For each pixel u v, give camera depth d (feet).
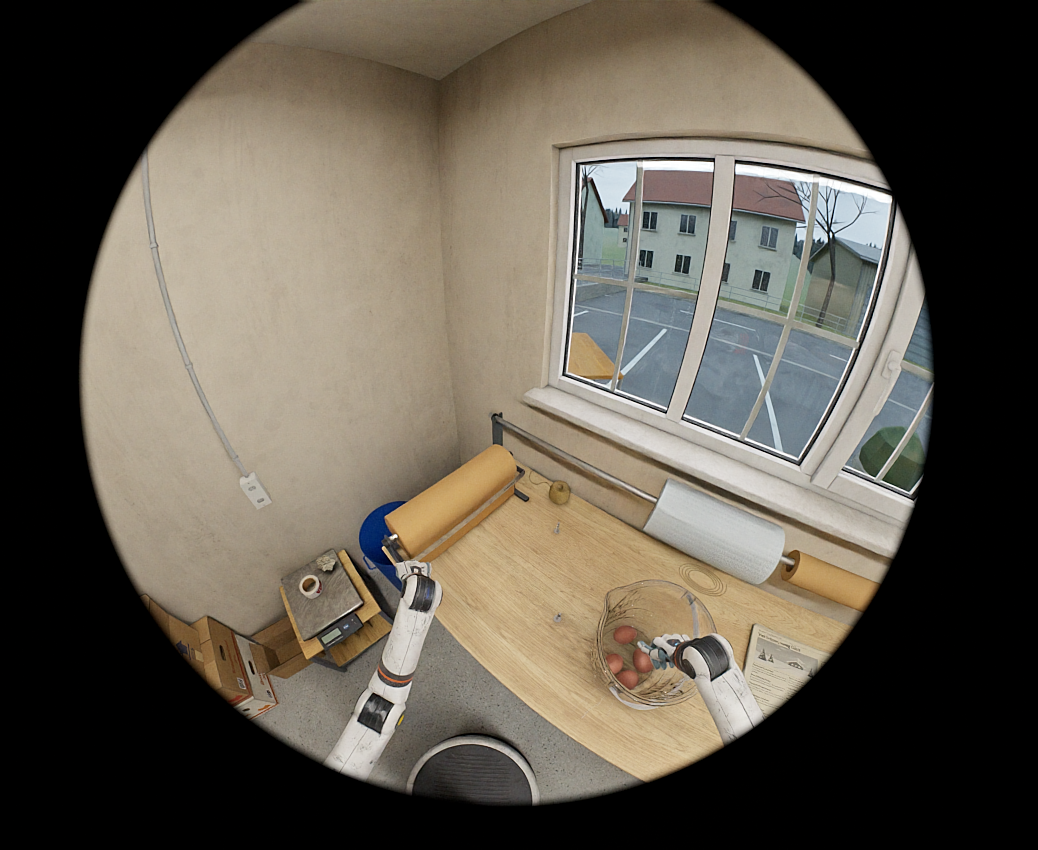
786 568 1.516
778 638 1.378
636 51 1.298
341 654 2.889
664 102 1.421
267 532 2.915
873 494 1.112
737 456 2.166
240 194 1.752
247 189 1.785
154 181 1.011
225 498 2.380
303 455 3.219
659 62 1.250
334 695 2.394
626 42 1.293
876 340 1.026
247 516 2.649
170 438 1.765
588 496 3.622
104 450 1.097
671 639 1.156
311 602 2.849
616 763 0.871
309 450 3.279
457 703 2.664
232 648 1.999
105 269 0.896
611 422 2.881
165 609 1.492
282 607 3.197
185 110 0.910
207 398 2.081
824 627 1.232
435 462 5.388
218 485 2.294
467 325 4.164
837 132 0.682
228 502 2.416
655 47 1.189
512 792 1.182
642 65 1.345
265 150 1.735
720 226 1.694
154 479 1.607
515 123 2.364
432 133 3.055
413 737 2.060
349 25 1.286
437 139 3.152
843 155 0.771
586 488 3.598
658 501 2.241
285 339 2.685
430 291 4.094
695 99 1.259
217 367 2.117
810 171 1.049
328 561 3.416
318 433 3.337
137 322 1.302
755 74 0.860
